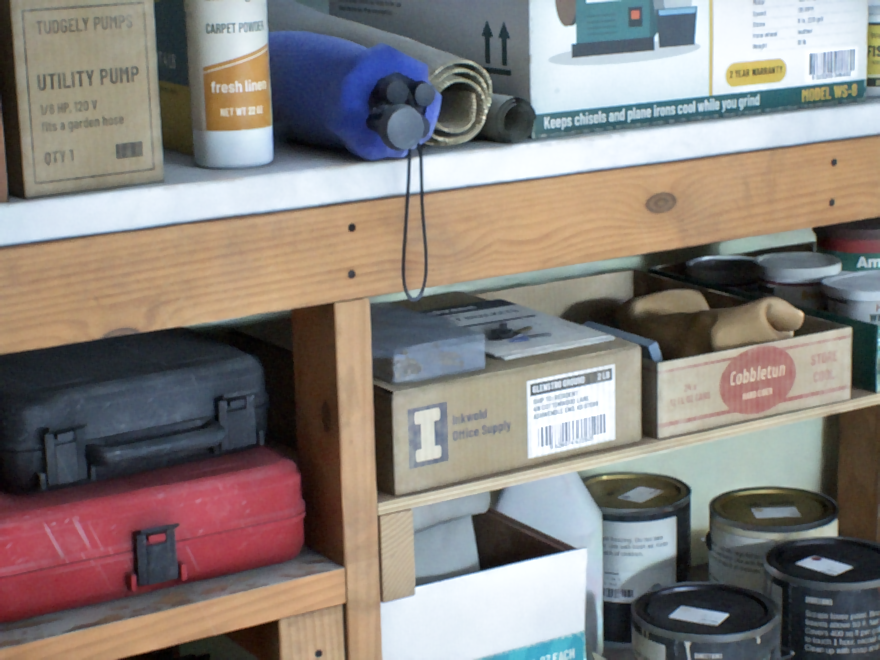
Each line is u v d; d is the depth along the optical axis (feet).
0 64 5.345
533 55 6.183
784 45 6.723
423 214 5.870
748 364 6.817
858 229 7.862
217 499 5.909
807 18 6.756
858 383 7.244
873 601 7.538
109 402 5.841
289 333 6.852
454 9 6.509
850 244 7.898
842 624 7.538
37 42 5.293
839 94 6.899
